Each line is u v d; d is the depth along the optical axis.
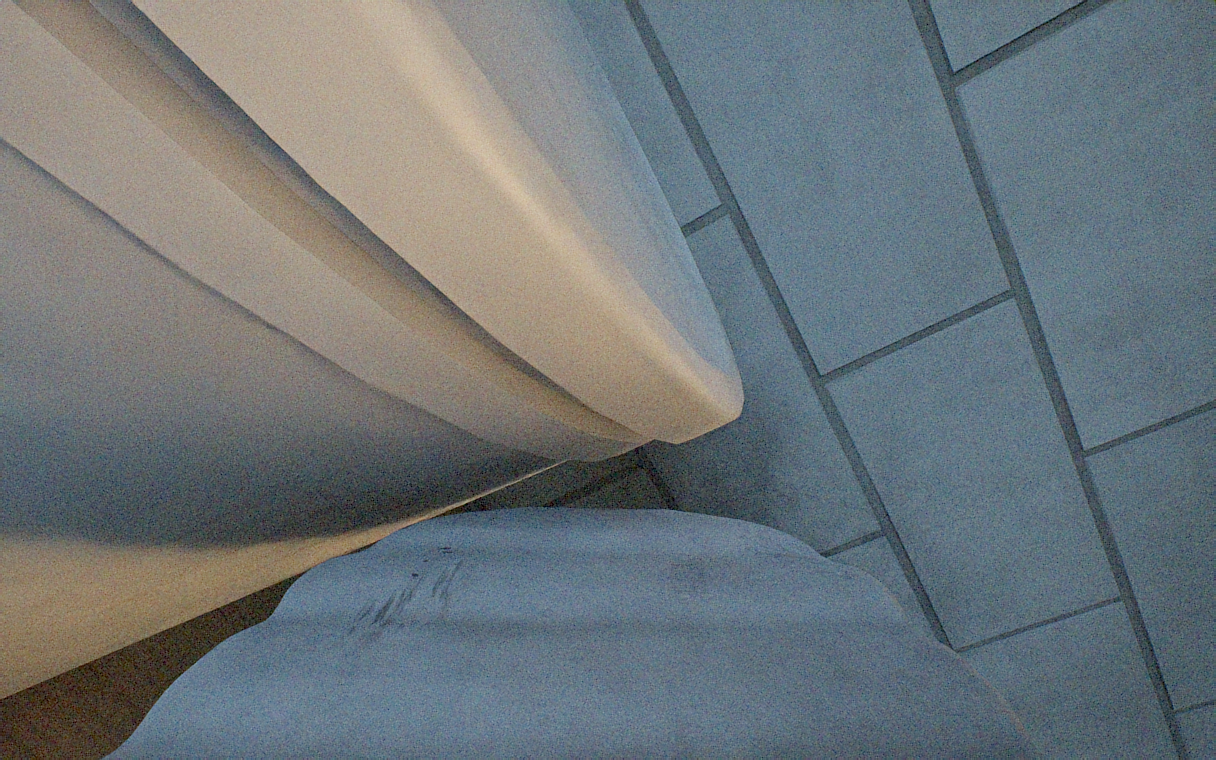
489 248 0.055
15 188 0.052
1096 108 0.552
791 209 0.606
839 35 0.547
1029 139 0.566
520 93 0.083
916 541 0.736
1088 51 0.536
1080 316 0.622
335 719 0.058
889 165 0.584
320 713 0.058
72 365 0.066
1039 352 0.643
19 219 0.054
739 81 0.567
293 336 0.064
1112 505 0.698
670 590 0.086
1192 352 0.627
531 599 0.083
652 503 0.747
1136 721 0.813
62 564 0.102
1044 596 0.751
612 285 0.065
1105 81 0.544
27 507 0.085
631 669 0.066
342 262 0.059
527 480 0.748
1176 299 0.608
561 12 0.275
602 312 0.066
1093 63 0.539
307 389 0.076
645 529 0.112
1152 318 0.617
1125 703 0.803
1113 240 0.593
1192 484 0.680
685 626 0.078
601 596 0.085
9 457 0.077
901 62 0.551
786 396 0.680
